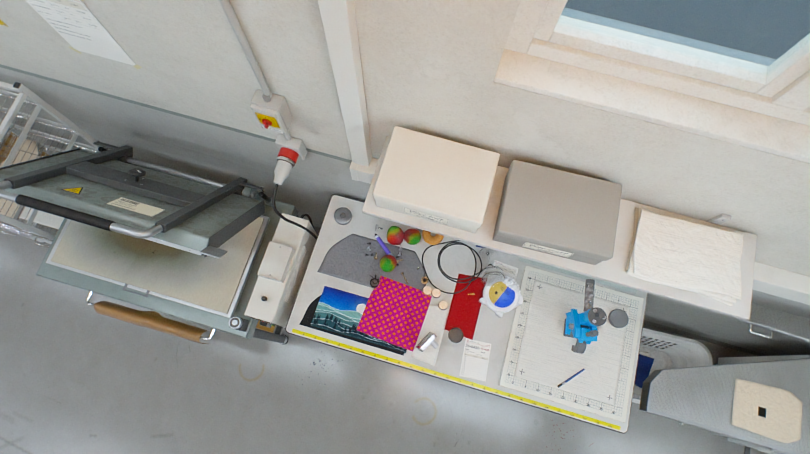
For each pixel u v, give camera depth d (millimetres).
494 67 1023
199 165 2363
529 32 1010
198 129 1889
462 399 2733
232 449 2644
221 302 2009
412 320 1959
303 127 1590
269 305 1911
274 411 2701
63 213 1505
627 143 1149
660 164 1195
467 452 2658
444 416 2707
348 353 2793
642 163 1214
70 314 2831
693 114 1038
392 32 1010
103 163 1979
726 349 2831
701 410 1864
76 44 1477
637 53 997
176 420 2681
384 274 2011
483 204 1271
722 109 1042
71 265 2042
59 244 2067
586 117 1098
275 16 1071
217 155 2132
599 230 1256
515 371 1901
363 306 1973
